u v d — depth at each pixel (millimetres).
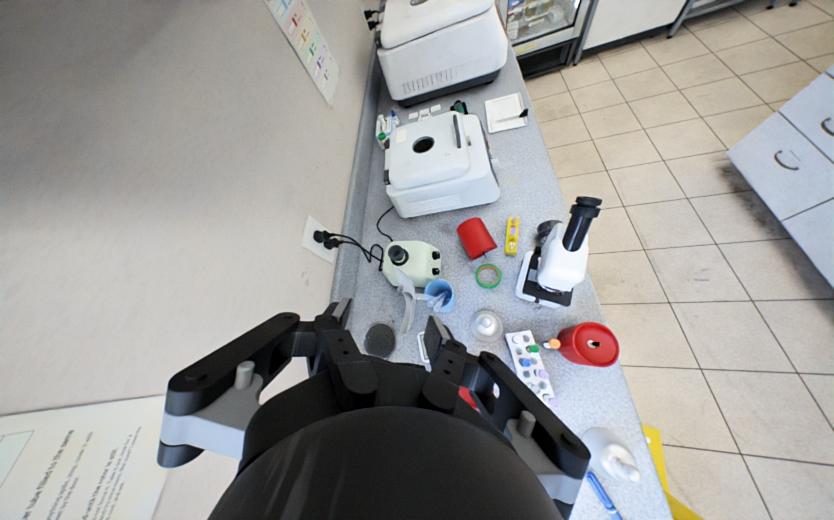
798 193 978
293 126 544
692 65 1633
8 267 192
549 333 503
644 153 1481
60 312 213
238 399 71
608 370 447
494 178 602
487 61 812
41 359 202
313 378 79
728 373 978
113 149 257
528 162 701
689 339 1058
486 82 894
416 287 646
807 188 951
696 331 1062
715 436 919
